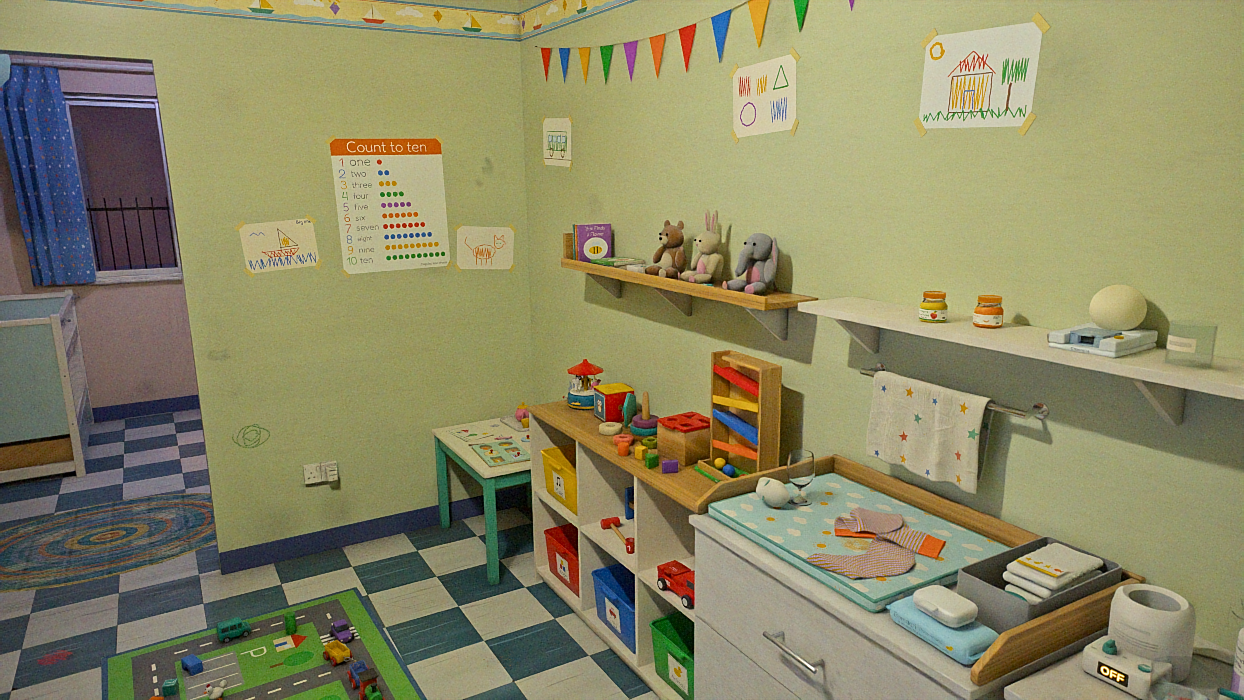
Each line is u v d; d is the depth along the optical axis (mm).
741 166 2640
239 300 3568
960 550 1879
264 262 3589
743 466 2651
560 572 3456
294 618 3234
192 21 3304
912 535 1910
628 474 3235
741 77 2587
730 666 2096
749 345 2714
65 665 3084
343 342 3820
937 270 2033
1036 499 1878
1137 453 1674
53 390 4836
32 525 4297
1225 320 1513
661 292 2897
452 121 3889
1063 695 1426
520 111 4048
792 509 2109
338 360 3824
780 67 2429
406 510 4128
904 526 1993
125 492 4721
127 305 6040
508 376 4276
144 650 3156
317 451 3853
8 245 5641
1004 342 1673
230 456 3666
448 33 3807
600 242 3354
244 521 3747
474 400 4204
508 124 4029
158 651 3147
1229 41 1461
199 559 3888
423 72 3782
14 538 4151
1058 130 1733
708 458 2793
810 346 2460
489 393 4239
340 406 3867
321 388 3809
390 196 3806
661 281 2754
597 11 3311
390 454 4033
